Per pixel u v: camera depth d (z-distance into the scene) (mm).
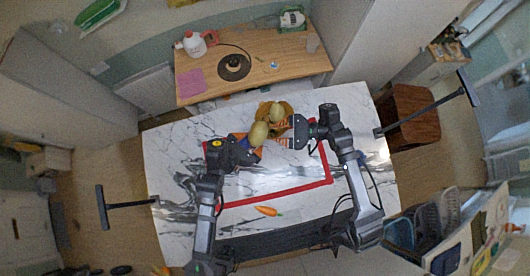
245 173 912
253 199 888
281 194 890
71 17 465
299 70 941
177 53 980
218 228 862
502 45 933
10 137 766
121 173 1704
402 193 1626
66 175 1697
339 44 830
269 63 951
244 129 953
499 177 1311
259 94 1283
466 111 1794
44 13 326
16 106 407
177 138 949
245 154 596
